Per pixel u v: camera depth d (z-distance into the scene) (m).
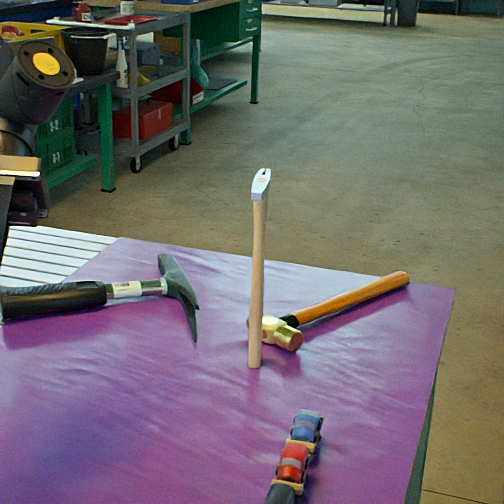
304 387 1.101
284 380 1.116
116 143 4.581
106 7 5.023
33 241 1.558
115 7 4.911
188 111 5.018
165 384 1.097
